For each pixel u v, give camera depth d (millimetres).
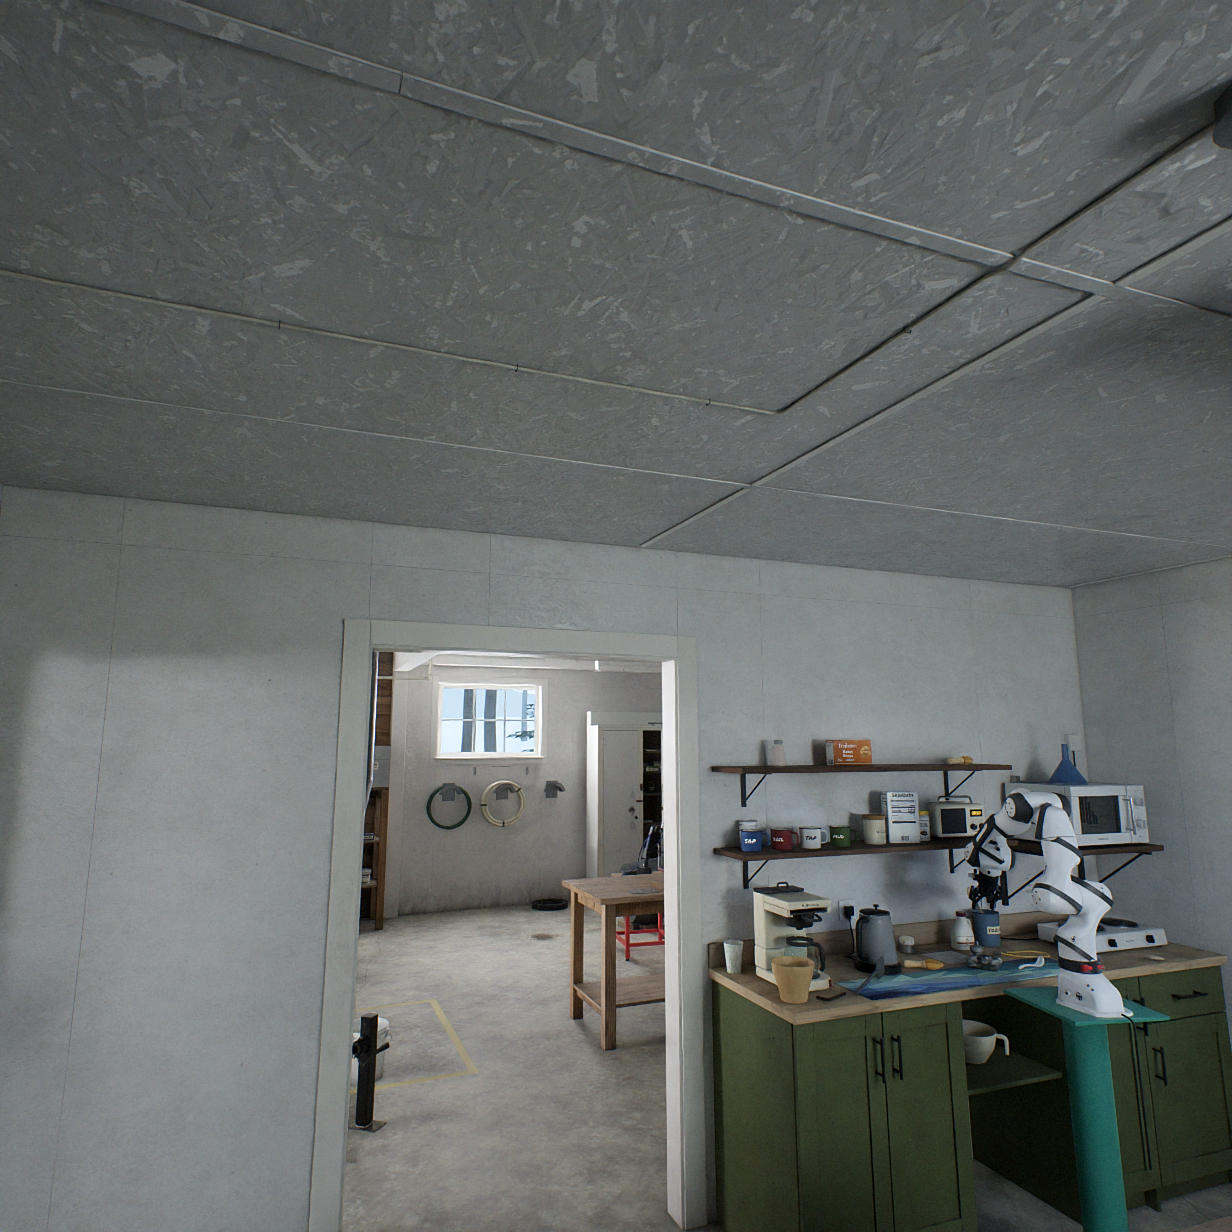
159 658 2694
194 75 1012
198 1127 2564
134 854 2595
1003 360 1754
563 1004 5663
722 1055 3168
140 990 2554
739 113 1066
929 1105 2913
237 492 2665
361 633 2935
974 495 2710
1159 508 2876
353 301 1513
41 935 2481
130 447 2265
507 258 1377
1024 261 1386
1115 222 1298
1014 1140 3437
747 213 1263
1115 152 1146
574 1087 4324
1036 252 1372
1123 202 1251
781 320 1580
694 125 1086
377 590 2988
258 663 2804
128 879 2580
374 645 2956
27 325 1613
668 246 1345
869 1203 2770
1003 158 1153
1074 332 1639
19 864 2484
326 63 984
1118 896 4044
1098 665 4199
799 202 1229
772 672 3588
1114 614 4135
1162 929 3693
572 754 9555
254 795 2744
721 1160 3137
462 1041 4985
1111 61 997
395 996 5867
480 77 1009
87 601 2641
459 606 3096
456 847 8907
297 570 2893
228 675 2764
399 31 947
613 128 1090
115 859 2575
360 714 2895
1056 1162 3258
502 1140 3766
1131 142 1128
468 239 1326
